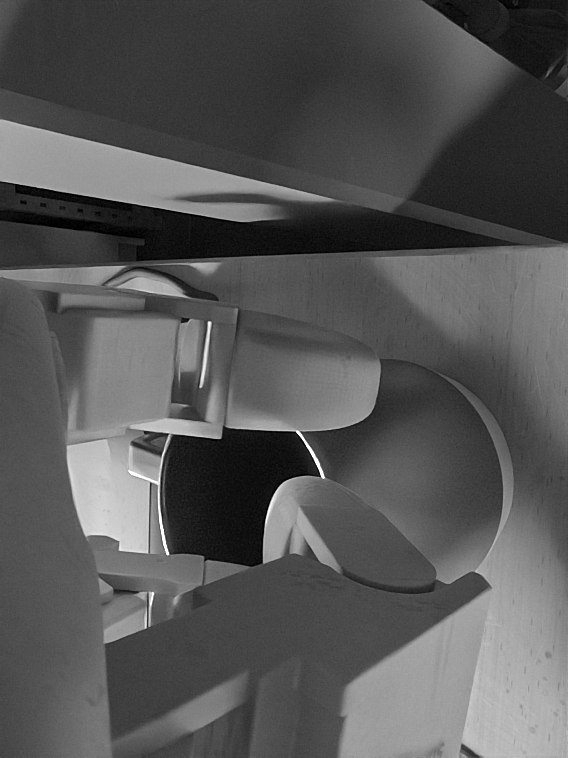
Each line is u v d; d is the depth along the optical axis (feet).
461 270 0.812
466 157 1.093
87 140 0.619
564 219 1.420
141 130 0.640
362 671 0.205
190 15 0.667
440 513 0.631
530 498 0.762
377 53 0.895
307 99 0.803
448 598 0.264
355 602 0.249
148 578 0.438
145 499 1.024
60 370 0.240
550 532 0.748
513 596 0.781
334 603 0.246
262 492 0.832
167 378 0.394
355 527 0.326
